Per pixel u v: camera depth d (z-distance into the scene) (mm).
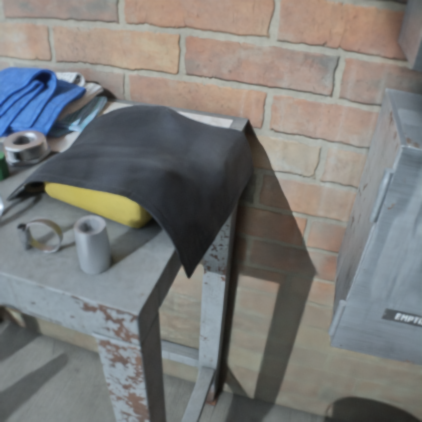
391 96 562
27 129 563
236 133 626
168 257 399
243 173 610
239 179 591
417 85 577
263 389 1133
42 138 536
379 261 513
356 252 581
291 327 950
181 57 656
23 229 381
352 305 568
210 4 595
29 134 547
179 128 547
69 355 1257
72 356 1255
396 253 499
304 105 647
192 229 445
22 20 691
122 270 381
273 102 658
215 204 504
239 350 1056
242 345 1040
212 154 550
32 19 685
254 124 690
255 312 954
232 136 612
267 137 697
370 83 597
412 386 960
